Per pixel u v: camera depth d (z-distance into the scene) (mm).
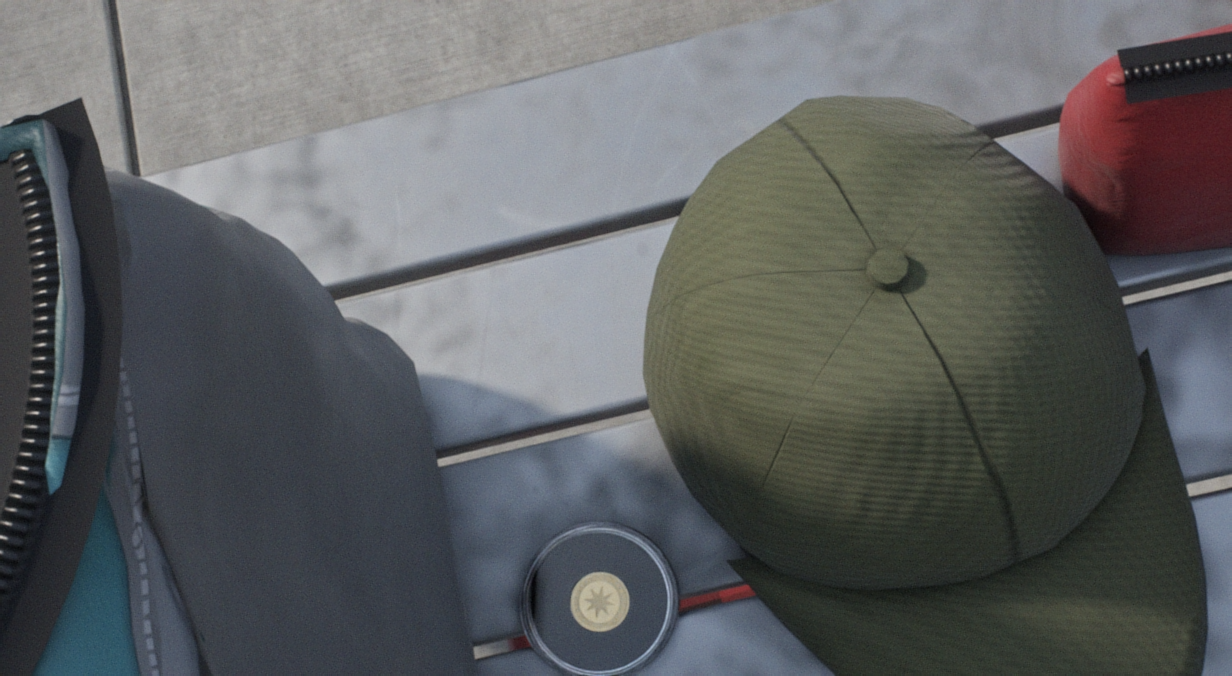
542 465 517
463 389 527
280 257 401
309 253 546
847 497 433
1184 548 467
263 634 336
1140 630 453
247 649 323
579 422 527
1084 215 481
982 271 419
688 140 538
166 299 320
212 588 316
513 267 535
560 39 1280
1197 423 493
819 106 464
